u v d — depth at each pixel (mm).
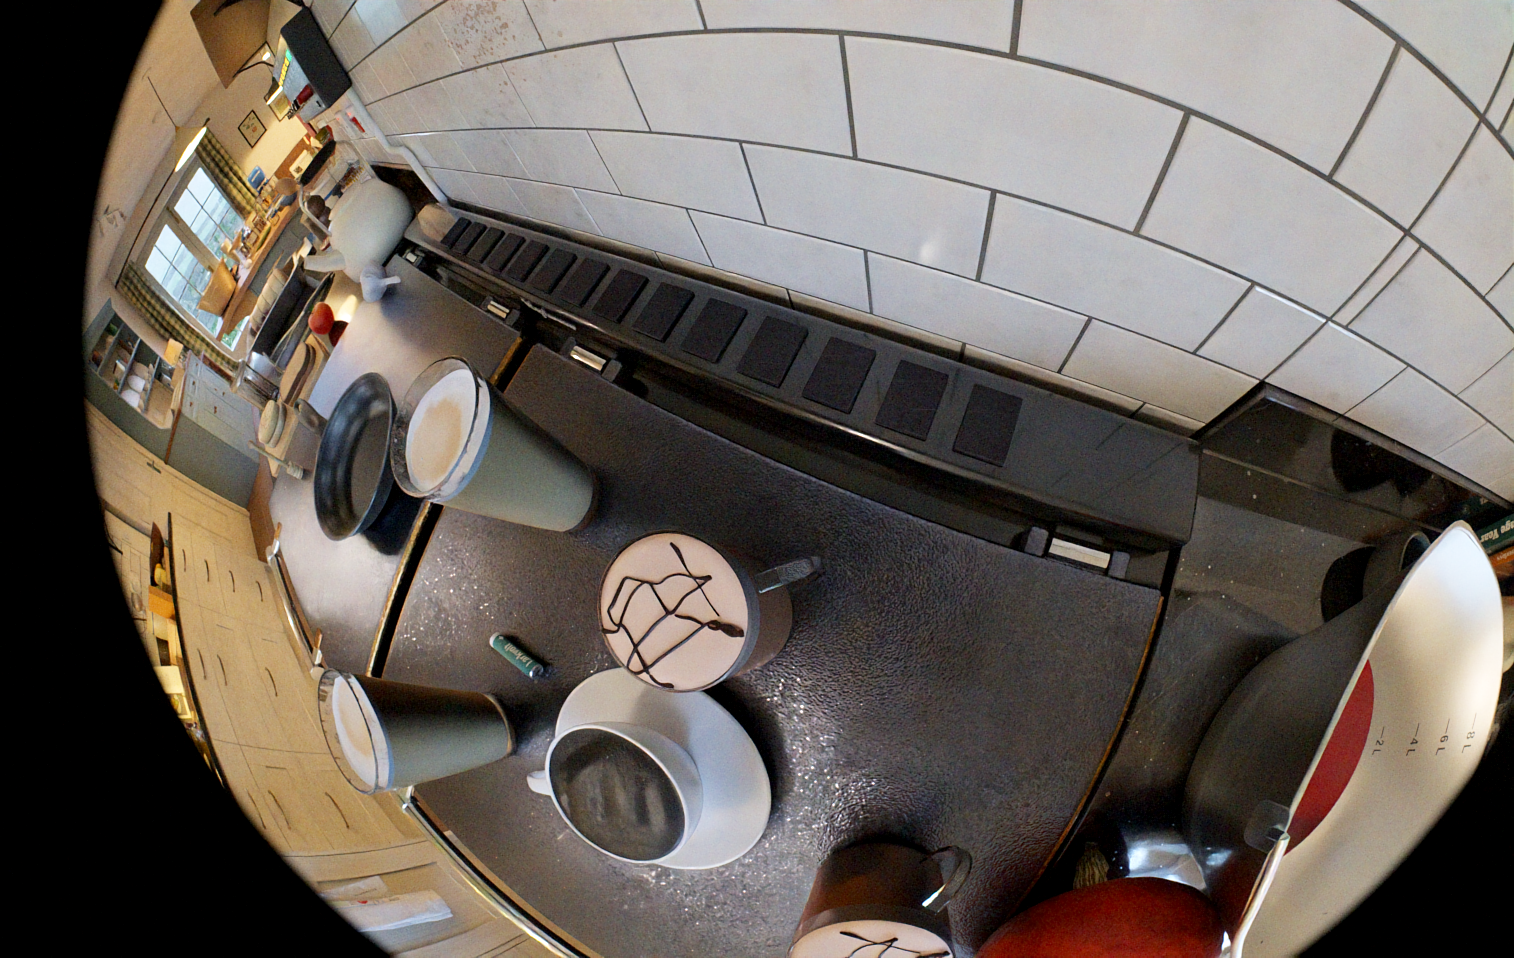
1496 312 70
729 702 236
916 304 344
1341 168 111
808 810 194
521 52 255
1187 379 272
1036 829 167
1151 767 193
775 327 357
